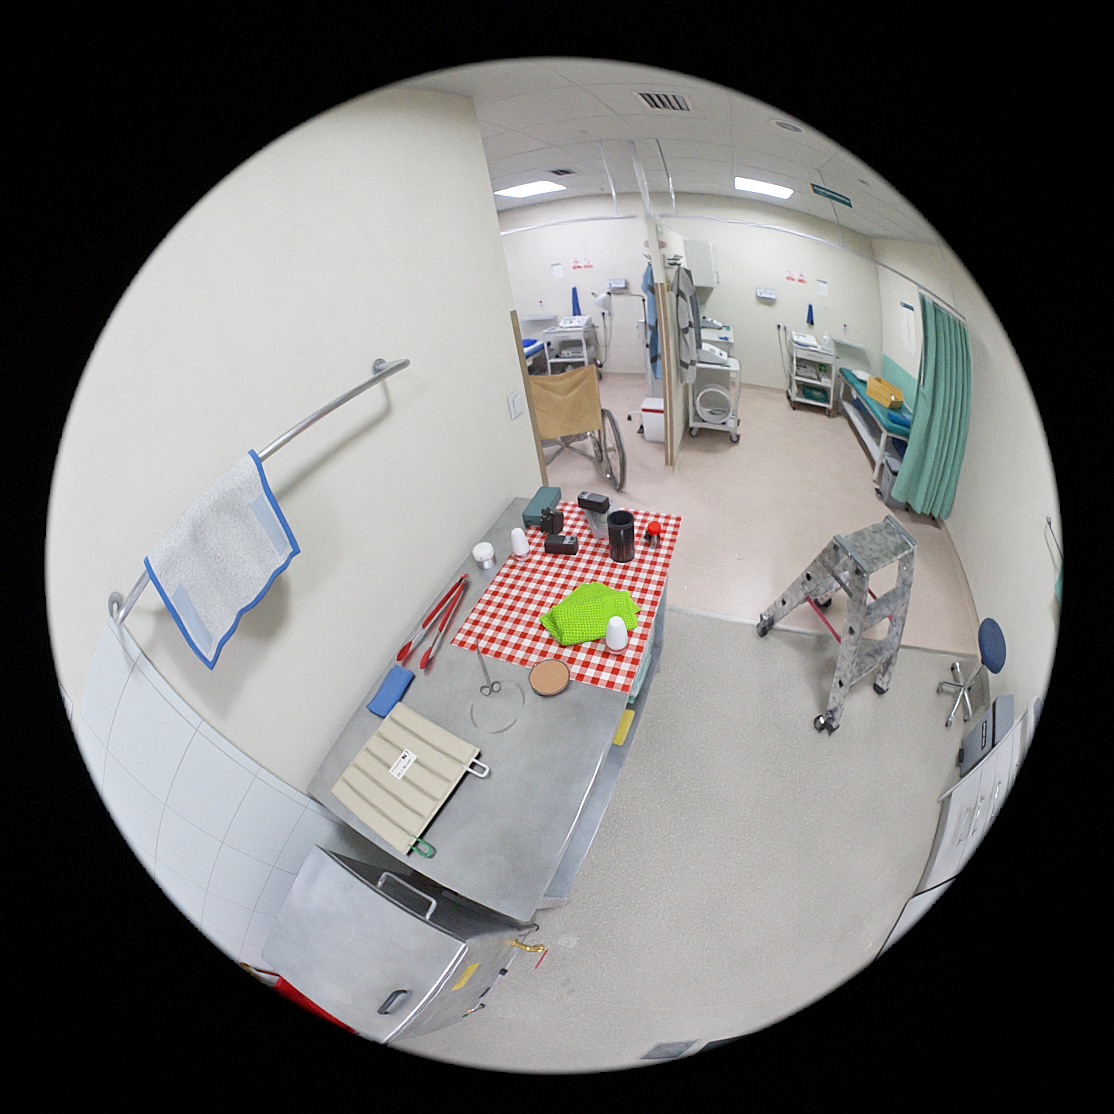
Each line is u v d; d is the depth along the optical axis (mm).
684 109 531
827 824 1060
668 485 2945
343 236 551
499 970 647
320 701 808
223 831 453
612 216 1764
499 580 1176
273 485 634
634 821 1319
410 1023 212
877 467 2569
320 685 807
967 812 405
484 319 1130
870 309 2720
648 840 1246
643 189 1574
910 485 2076
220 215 179
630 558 1146
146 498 355
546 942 951
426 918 509
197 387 404
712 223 3004
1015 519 810
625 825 1313
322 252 527
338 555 829
